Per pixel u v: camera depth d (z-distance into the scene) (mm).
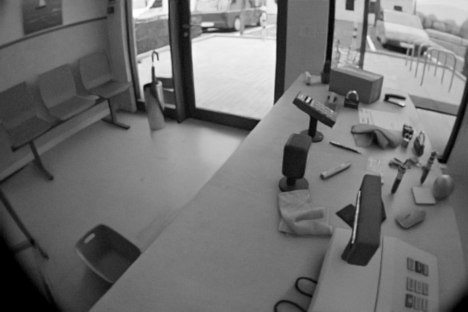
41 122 1629
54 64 1973
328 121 905
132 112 2903
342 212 617
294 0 1711
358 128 1015
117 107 2976
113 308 326
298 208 640
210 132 2502
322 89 1514
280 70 2150
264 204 661
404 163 612
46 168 1734
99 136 2342
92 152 2063
